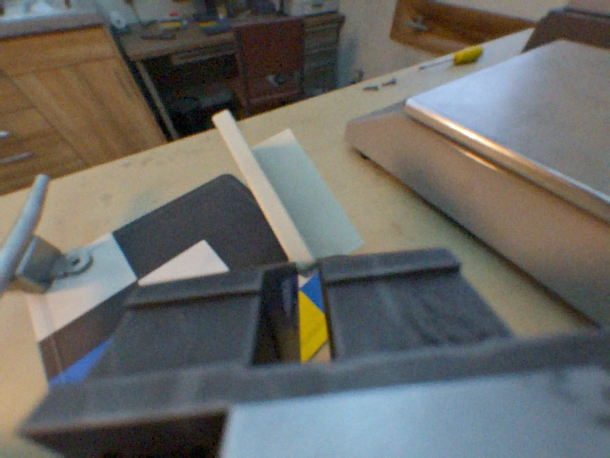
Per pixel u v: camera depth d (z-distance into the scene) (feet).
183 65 6.113
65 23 3.522
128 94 4.456
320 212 0.596
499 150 0.577
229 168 1.058
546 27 1.604
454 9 3.841
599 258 0.537
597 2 1.423
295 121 1.305
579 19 1.480
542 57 0.933
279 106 7.903
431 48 4.374
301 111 1.373
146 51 4.098
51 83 3.920
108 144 4.912
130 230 0.839
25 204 0.721
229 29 4.719
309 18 5.414
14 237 0.651
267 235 0.824
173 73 6.106
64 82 3.994
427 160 0.789
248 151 0.482
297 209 0.602
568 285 0.612
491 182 0.655
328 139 1.196
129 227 0.847
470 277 0.732
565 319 0.654
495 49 2.021
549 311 0.667
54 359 0.592
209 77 6.619
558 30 1.568
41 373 0.579
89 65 4.028
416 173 0.850
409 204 0.920
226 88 7.217
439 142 0.727
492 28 3.567
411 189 0.972
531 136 0.593
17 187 4.546
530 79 0.805
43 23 3.414
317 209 0.599
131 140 5.096
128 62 5.627
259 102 4.865
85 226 0.859
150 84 4.551
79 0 4.151
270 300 0.166
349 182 0.999
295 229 0.432
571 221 0.549
